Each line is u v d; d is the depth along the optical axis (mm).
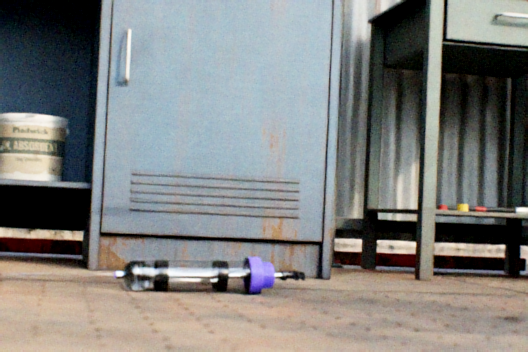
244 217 2599
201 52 2588
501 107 3519
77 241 3311
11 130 2646
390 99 3441
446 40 2846
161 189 2558
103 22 2539
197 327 1406
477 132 3497
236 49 2606
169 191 2559
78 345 1164
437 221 3469
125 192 2540
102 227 2526
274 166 2619
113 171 2535
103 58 2537
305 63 2642
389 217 3425
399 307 1886
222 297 1925
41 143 2652
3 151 2658
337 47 2661
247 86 2610
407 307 1894
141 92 2554
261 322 1511
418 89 3458
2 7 3107
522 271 3638
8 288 1888
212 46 2594
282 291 2156
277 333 1381
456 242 3477
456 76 3489
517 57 2987
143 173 2546
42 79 3127
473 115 3503
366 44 3439
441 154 3482
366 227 3279
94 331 1303
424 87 2813
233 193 2595
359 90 3431
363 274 2960
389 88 3445
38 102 3122
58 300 1701
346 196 3396
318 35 2651
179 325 1419
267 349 1213
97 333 1284
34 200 3112
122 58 2547
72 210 3135
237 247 2614
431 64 2798
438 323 1618
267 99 2619
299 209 2629
